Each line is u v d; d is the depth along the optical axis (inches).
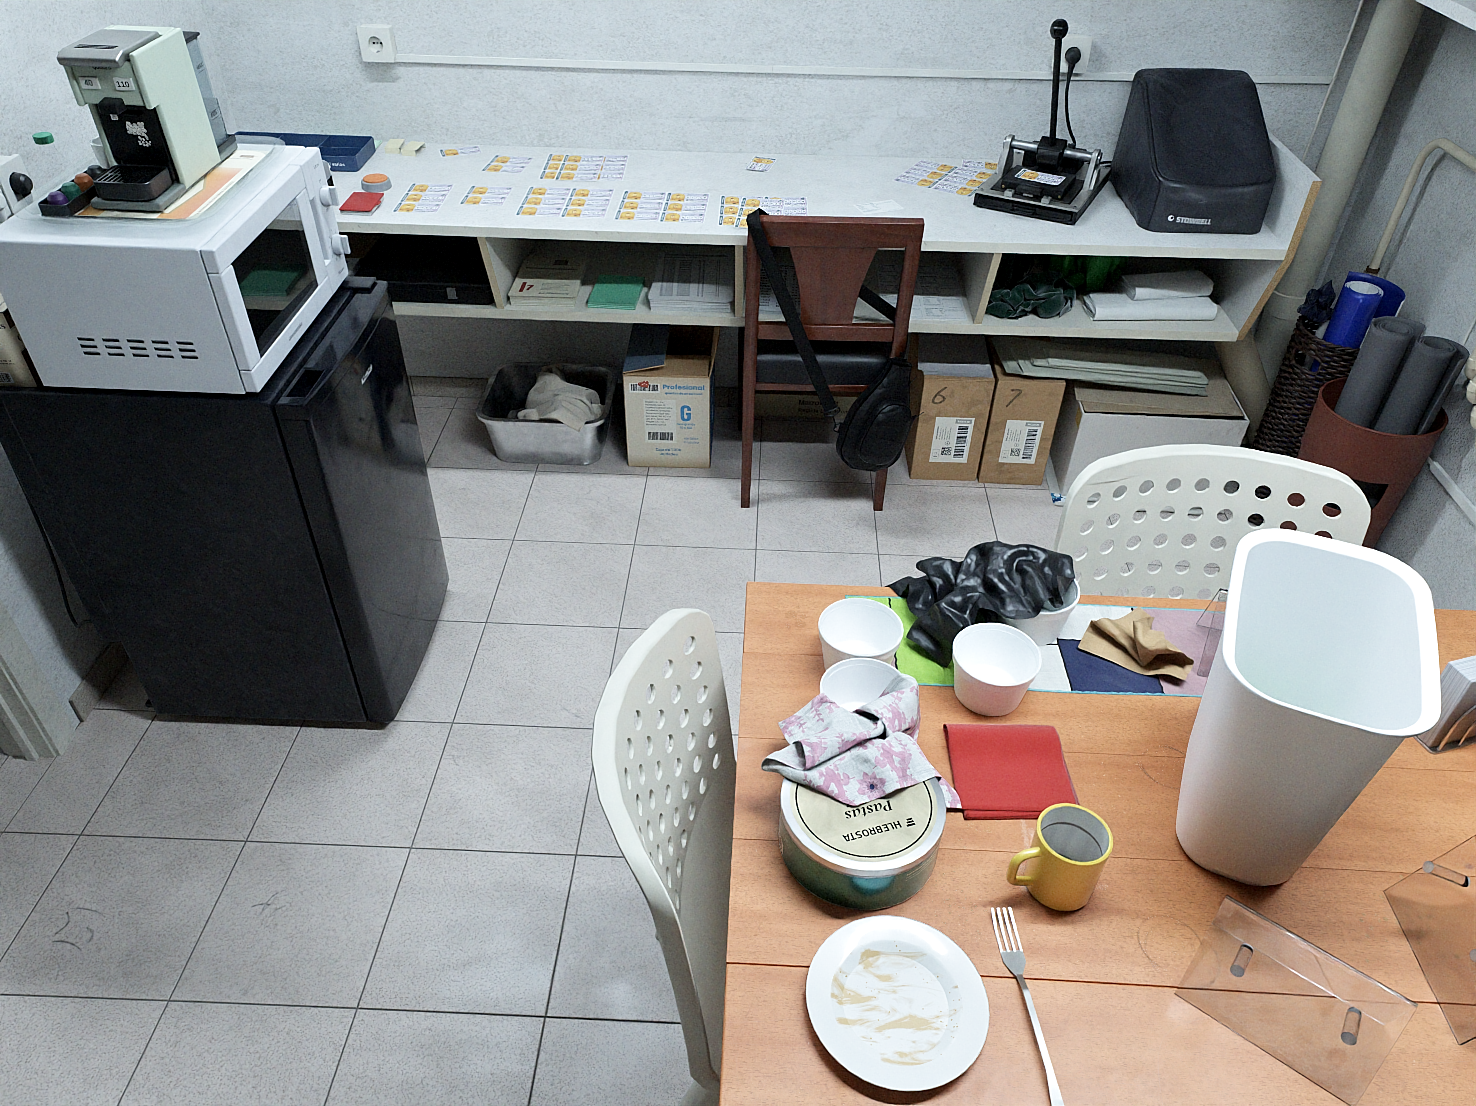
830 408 107.83
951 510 119.78
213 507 78.00
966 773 53.40
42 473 76.75
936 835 47.04
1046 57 108.94
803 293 101.55
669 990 75.35
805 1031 43.35
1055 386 115.38
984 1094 41.55
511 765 90.76
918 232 95.96
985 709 56.33
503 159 113.52
